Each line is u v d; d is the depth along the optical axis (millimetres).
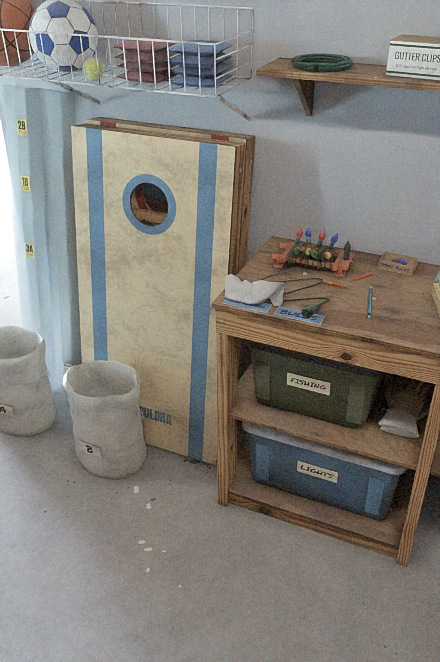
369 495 2151
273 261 2142
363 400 1978
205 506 2371
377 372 1893
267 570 2138
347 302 1913
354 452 2003
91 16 2070
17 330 2666
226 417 2140
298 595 2059
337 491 2209
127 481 2478
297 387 2063
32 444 2653
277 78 2028
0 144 6158
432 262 2120
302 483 2260
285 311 1868
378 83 1725
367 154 2032
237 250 2227
